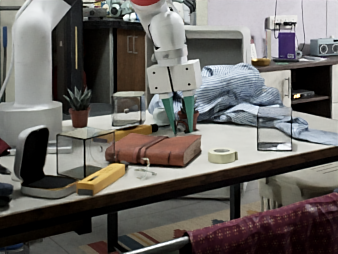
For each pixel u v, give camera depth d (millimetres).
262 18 4356
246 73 1680
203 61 3737
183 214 3174
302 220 1294
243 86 1673
